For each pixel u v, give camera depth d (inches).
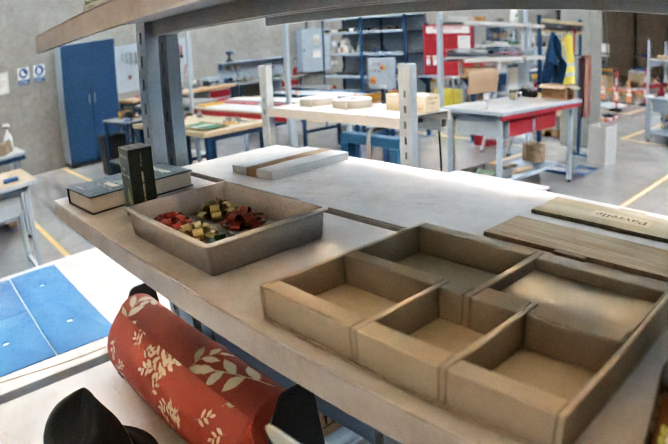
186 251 25.25
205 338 36.93
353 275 22.55
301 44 438.38
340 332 17.48
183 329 37.72
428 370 15.24
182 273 24.64
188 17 37.11
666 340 17.87
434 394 15.34
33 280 63.25
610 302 18.93
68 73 296.29
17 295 58.86
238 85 382.04
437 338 18.73
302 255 26.41
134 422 38.32
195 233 27.19
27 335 49.76
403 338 16.36
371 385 16.46
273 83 416.73
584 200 33.59
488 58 203.32
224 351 35.38
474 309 18.78
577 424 13.32
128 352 38.98
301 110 85.23
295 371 18.78
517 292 20.05
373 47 371.44
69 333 50.65
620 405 14.80
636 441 13.26
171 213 29.54
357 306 21.11
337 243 27.79
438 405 15.35
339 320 17.48
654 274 22.53
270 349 19.54
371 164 43.92
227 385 31.96
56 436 28.98
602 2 29.06
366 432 39.52
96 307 56.63
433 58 332.30
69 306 56.44
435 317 19.87
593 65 298.07
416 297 18.90
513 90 224.52
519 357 17.38
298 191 37.15
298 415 31.21
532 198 34.18
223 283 23.56
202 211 31.36
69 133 306.04
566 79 261.11
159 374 35.71
